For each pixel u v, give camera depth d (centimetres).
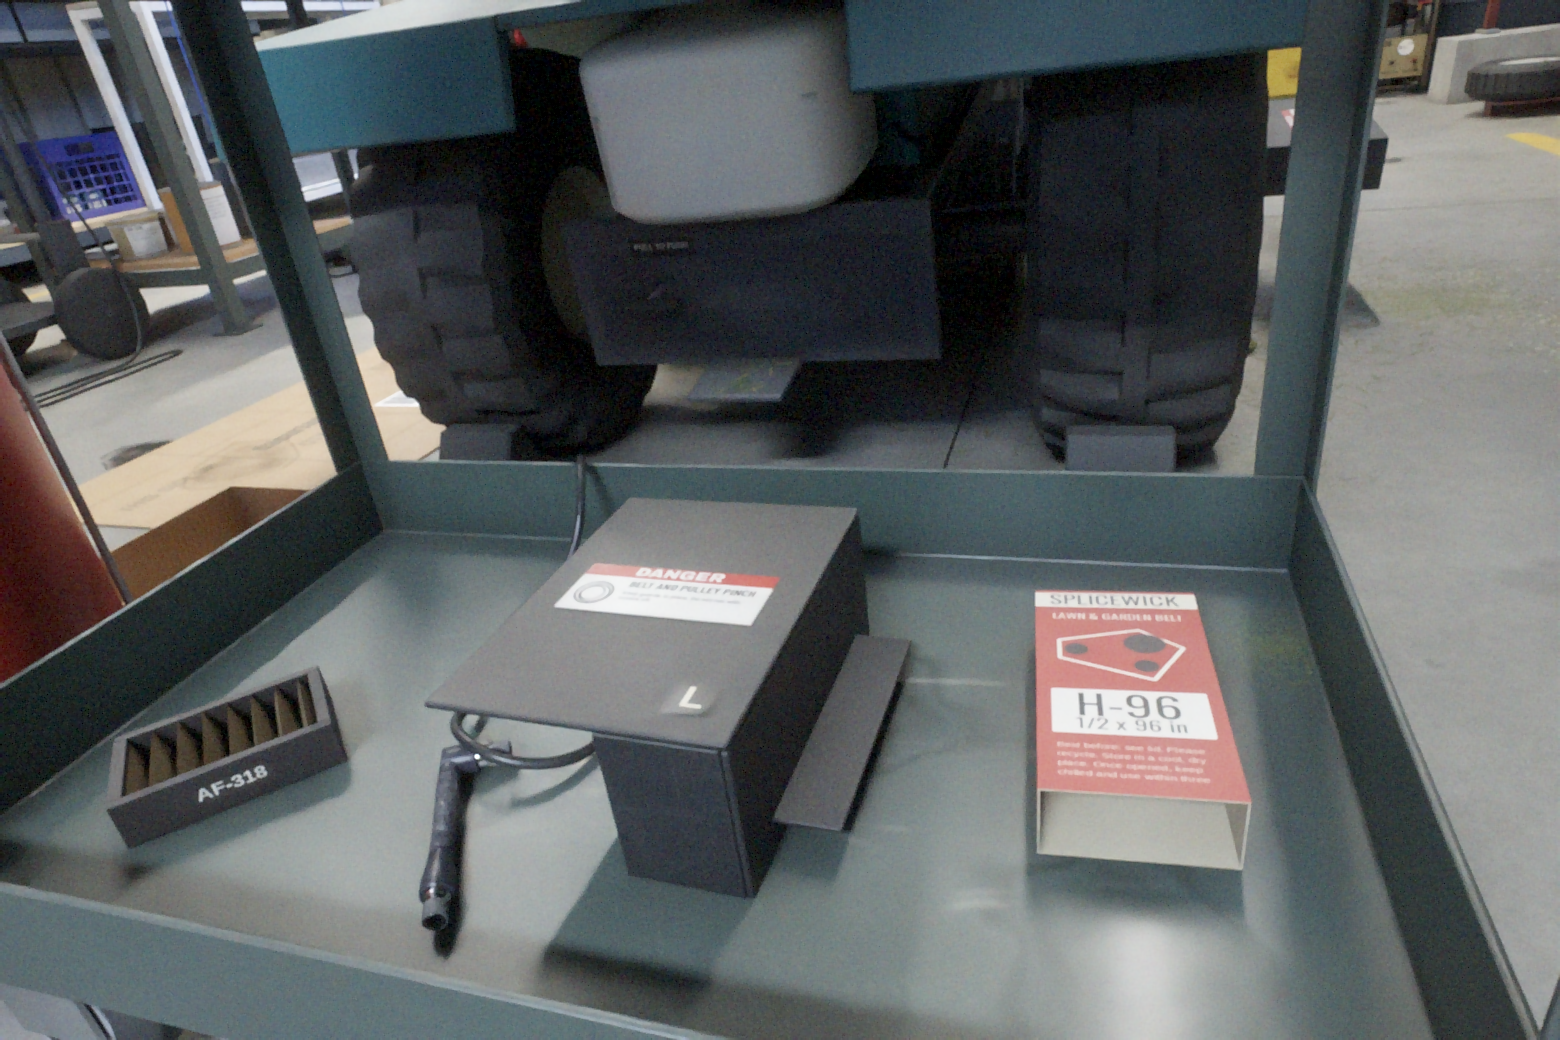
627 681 42.9
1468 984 30.7
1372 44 45.5
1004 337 153.9
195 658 64.5
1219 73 79.0
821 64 79.8
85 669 57.4
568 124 114.1
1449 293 147.7
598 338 104.2
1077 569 63.3
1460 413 109.4
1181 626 50.0
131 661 60.2
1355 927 37.5
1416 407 112.2
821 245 91.1
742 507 57.4
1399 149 260.4
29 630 64.0
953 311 170.5
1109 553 63.1
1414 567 83.2
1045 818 44.3
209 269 217.7
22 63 378.2
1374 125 140.1
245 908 45.1
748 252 93.6
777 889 42.5
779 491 68.3
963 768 47.9
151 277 224.4
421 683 60.3
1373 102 45.7
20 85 377.6
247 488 108.8
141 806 49.2
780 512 56.2
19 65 377.2
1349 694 45.3
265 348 207.6
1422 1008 34.3
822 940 39.8
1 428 63.9
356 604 70.5
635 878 44.0
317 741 52.7
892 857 43.4
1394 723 38.6
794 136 81.6
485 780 51.3
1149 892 40.0
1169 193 79.0
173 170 208.0
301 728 56.4
